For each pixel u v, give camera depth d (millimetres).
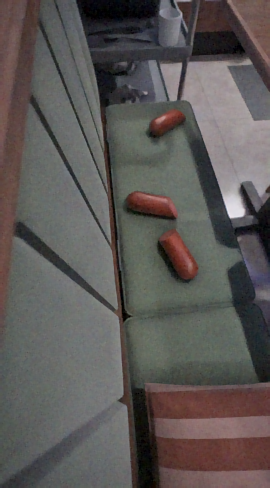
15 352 146
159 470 369
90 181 415
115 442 308
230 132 1455
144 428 449
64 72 373
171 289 566
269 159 1362
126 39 954
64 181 278
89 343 269
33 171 210
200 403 399
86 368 248
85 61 625
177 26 877
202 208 668
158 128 753
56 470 171
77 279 303
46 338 182
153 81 1412
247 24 550
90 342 272
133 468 432
